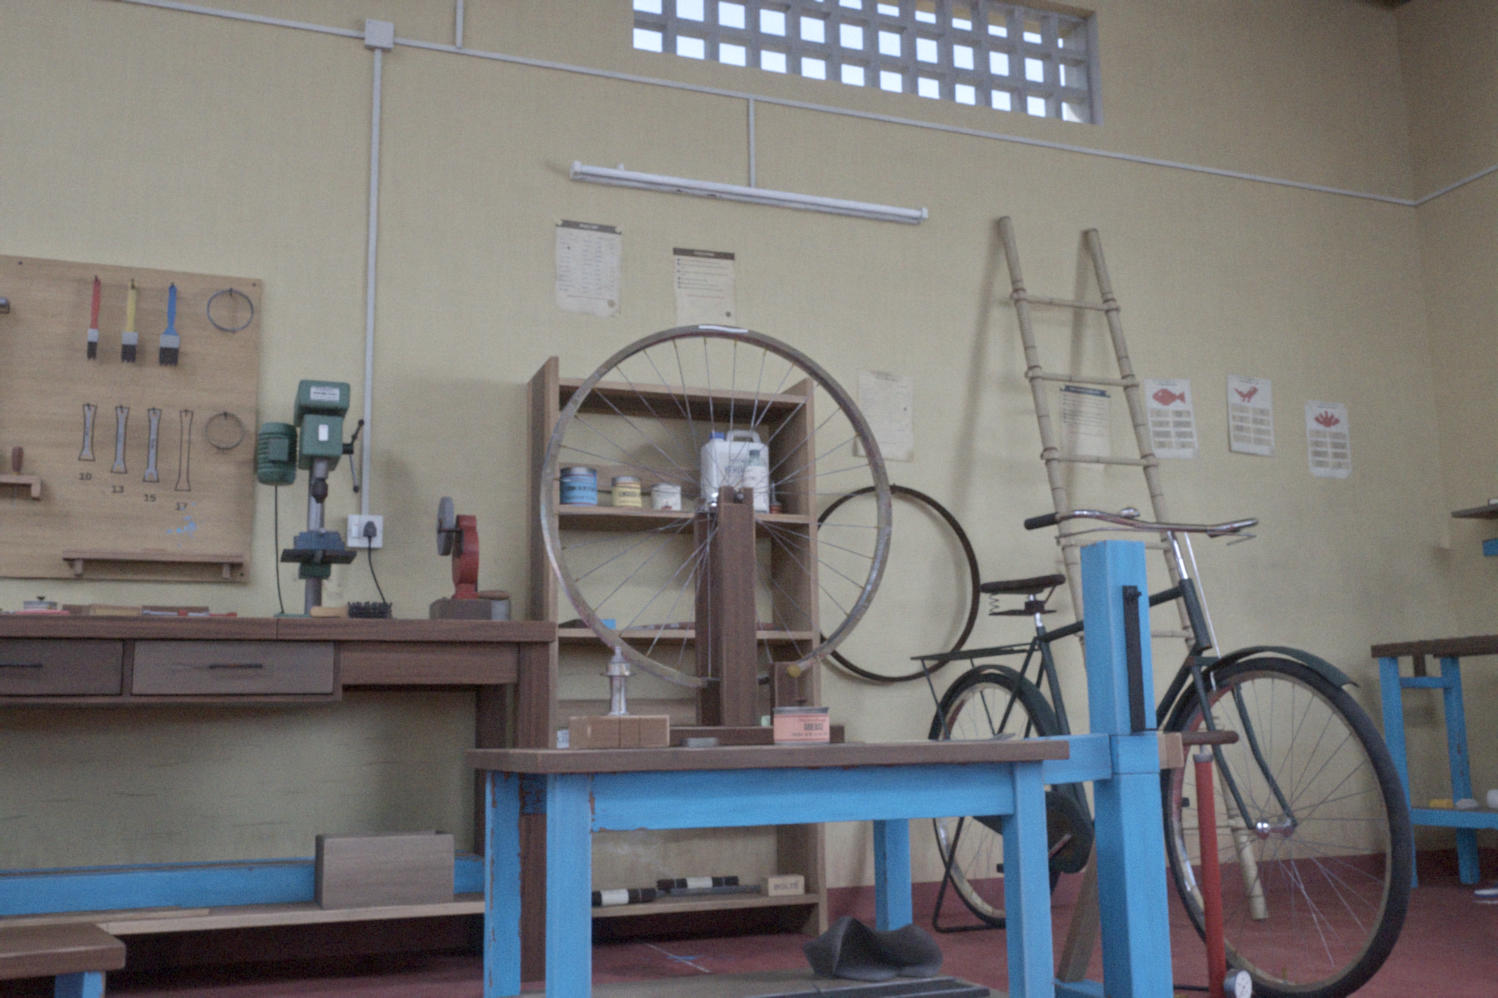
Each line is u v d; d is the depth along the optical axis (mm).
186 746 3651
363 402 3959
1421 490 5375
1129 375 4717
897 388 4598
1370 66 5640
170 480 3721
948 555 4571
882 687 4409
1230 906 4394
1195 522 4957
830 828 4270
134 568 3655
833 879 4247
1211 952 2584
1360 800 5030
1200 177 5218
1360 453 5291
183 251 3845
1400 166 5612
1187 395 5031
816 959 2321
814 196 4534
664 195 4403
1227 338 5143
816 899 3879
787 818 1959
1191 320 5095
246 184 3936
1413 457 5387
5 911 3113
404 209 4091
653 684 4138
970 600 4574
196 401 3777
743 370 4407
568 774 1847
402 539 3939
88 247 3757
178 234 3847
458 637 3289
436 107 4176
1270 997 2847
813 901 3875
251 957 3628
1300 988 2773
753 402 4088
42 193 3736
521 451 4104
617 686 1961
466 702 3932
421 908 3229
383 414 3974
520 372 4141
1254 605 4994
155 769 3616
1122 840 2386
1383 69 5664
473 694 3942
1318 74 5526
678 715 4125
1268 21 5473
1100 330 4938
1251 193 5298
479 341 4110
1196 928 3066
